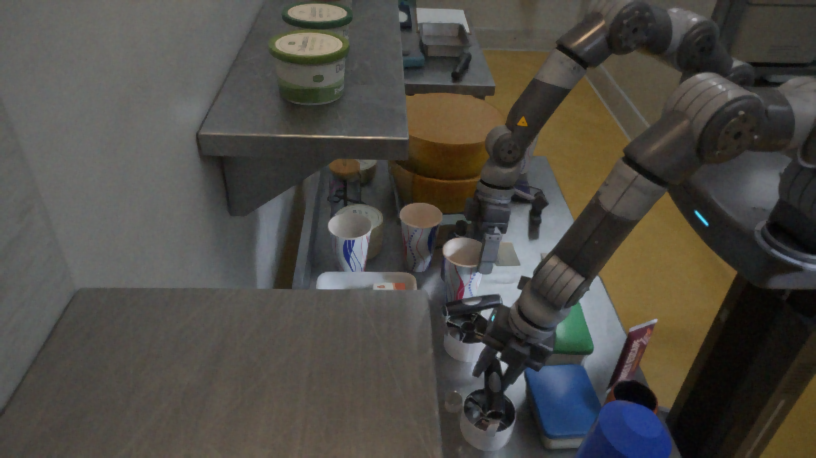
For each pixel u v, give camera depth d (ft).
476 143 4.476
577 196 10.442
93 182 1.439
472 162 4.554
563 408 3.172
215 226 2.533
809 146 2.475
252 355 1.214
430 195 4.708
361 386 1.164
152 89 1.807
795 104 2.400
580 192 10.552
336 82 2.448
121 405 1.107
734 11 9.241
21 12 1.149
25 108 1.162
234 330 1.266
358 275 4.009
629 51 3.306
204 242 2.373
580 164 11.349
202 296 1.344
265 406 1.118
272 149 2.272
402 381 1.178
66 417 1.083
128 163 1.638
